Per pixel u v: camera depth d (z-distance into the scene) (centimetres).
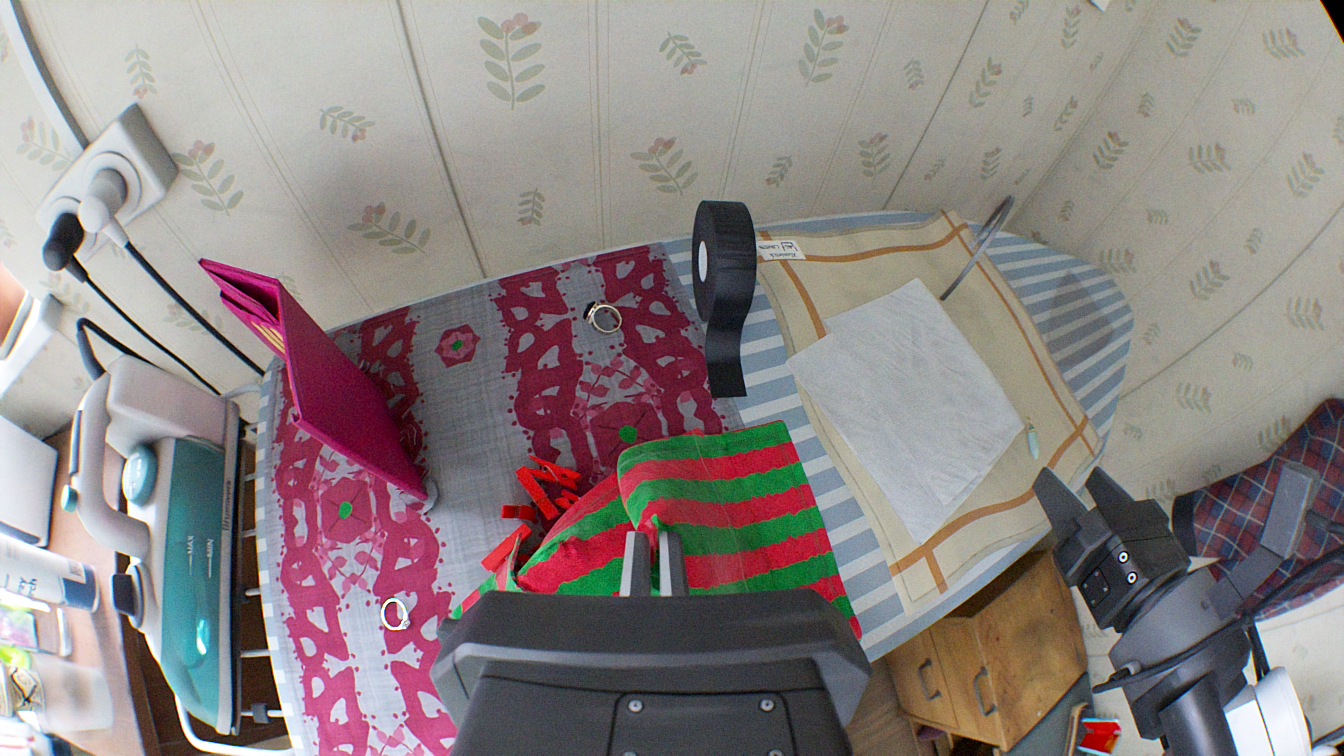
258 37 13.7
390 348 29.4
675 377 29.7
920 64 31.6
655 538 16.5
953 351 31.9
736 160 39.9
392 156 27.3
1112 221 42.4
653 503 18.7
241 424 27.3
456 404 27.9
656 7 23.7
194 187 19.1
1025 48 28.7
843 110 36.4
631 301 32.3
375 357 29.0
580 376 29.3
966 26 26.8
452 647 9.3
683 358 30.4
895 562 24.9
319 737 17.1
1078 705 47.4
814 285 34.4
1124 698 41.5
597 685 8.3
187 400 20.7
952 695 66.1
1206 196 23.0
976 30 27.2
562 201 38.3
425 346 29.7
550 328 30.9
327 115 21.6
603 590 19.7
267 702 33.1
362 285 37.3
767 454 27.6
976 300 35.8
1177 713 6.1
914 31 27.8
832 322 32.5
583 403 28.5
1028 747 46.5
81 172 8.7
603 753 6.6
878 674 93.1
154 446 18.2
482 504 25.2
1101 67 29.3
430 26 19.7
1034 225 59.0
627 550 15.7
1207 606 8.3
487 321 30.9
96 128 8.6
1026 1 22.5
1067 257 42.5
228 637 18.8
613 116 31.7
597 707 7.7
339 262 33.6
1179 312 34.0
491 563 22.7
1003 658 55.9
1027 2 22.6
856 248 36.9
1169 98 22.1
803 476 27.2
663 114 32.9
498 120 28.5
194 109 14.5
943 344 32.2
